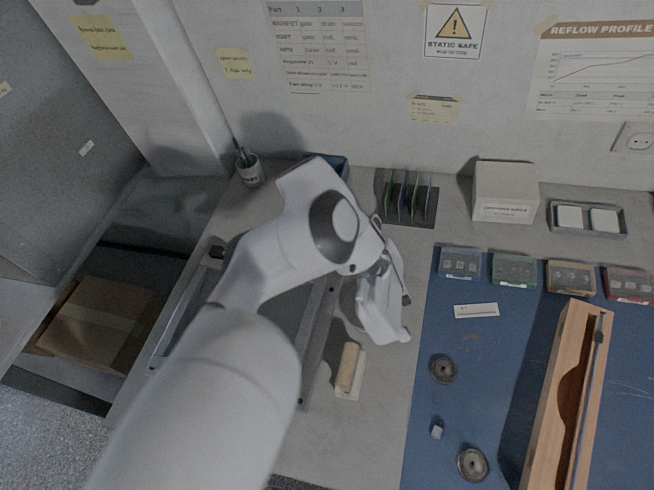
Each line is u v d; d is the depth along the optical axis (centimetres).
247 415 27.3
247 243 53.7
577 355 68.3
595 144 87.8
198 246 100.3
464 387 73.9
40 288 98.2
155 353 79.8
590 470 64.6
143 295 159.4
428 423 71.1
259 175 107.9
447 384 74.1
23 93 86.4
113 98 99.7
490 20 72.0
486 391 73.1
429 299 84.9
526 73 78.4
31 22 86.4
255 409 27.9
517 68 78.1
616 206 93.3
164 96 95.2
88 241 105.4
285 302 85.1
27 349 164.5
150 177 153.2
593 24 68.7
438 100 87.9
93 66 92.6
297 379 33.6
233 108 103.6
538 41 73.1
